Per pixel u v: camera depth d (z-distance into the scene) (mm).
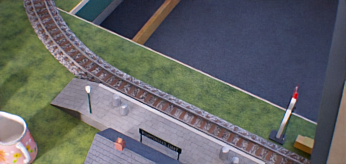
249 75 2312
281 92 2255
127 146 895
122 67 1159
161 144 986
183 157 969
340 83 671
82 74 1130
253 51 2421
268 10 2641
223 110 1094
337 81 672
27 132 929
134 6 2585
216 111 1090
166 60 1184
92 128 1037
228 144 1027
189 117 1070
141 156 876
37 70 1134
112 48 1198
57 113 1057
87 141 1015
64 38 1205
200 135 1007
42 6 1277
